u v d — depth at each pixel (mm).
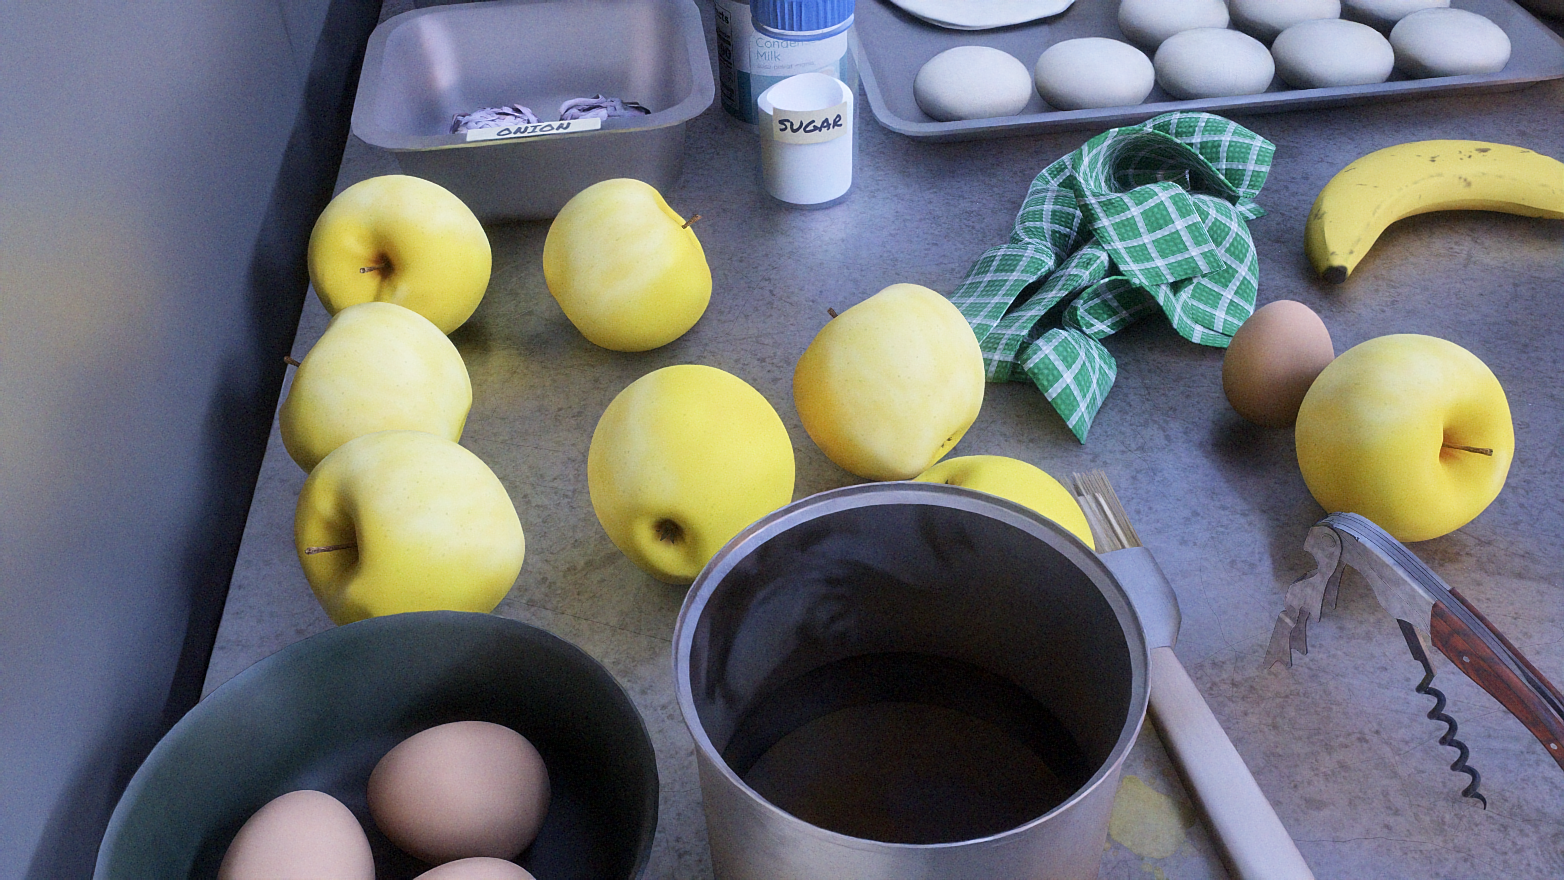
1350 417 491
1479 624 412
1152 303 631
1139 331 635
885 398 514
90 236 487
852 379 516
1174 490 555
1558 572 515
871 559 415
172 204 570
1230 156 647
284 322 711
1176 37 800
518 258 698
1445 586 418
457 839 396
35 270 443
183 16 605
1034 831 315
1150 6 834
